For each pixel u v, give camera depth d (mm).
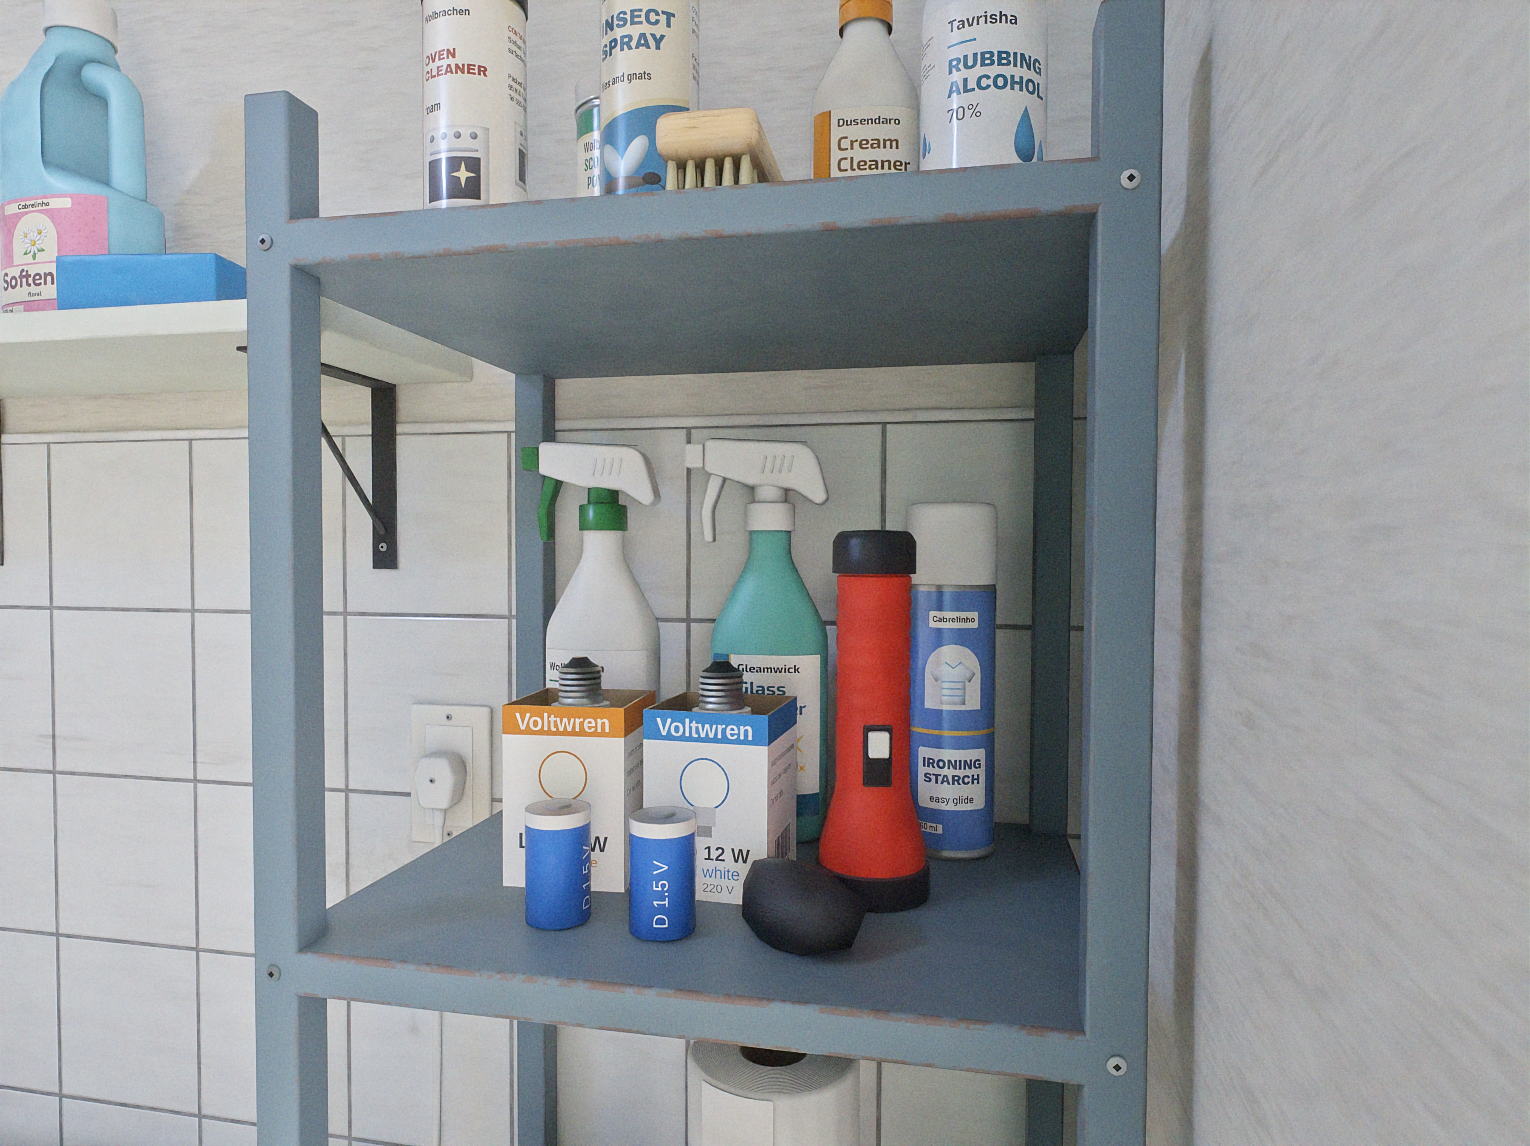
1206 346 377
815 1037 404
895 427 697
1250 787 315
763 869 470
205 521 822
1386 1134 214
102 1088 861
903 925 491
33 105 692
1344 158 243
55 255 690
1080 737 677
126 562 840
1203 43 386
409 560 782
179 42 823
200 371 724
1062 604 646
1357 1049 230
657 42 525
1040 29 491
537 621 726
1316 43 263
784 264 442
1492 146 176
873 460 701
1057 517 645
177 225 828
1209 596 369
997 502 684
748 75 720
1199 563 384
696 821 525
